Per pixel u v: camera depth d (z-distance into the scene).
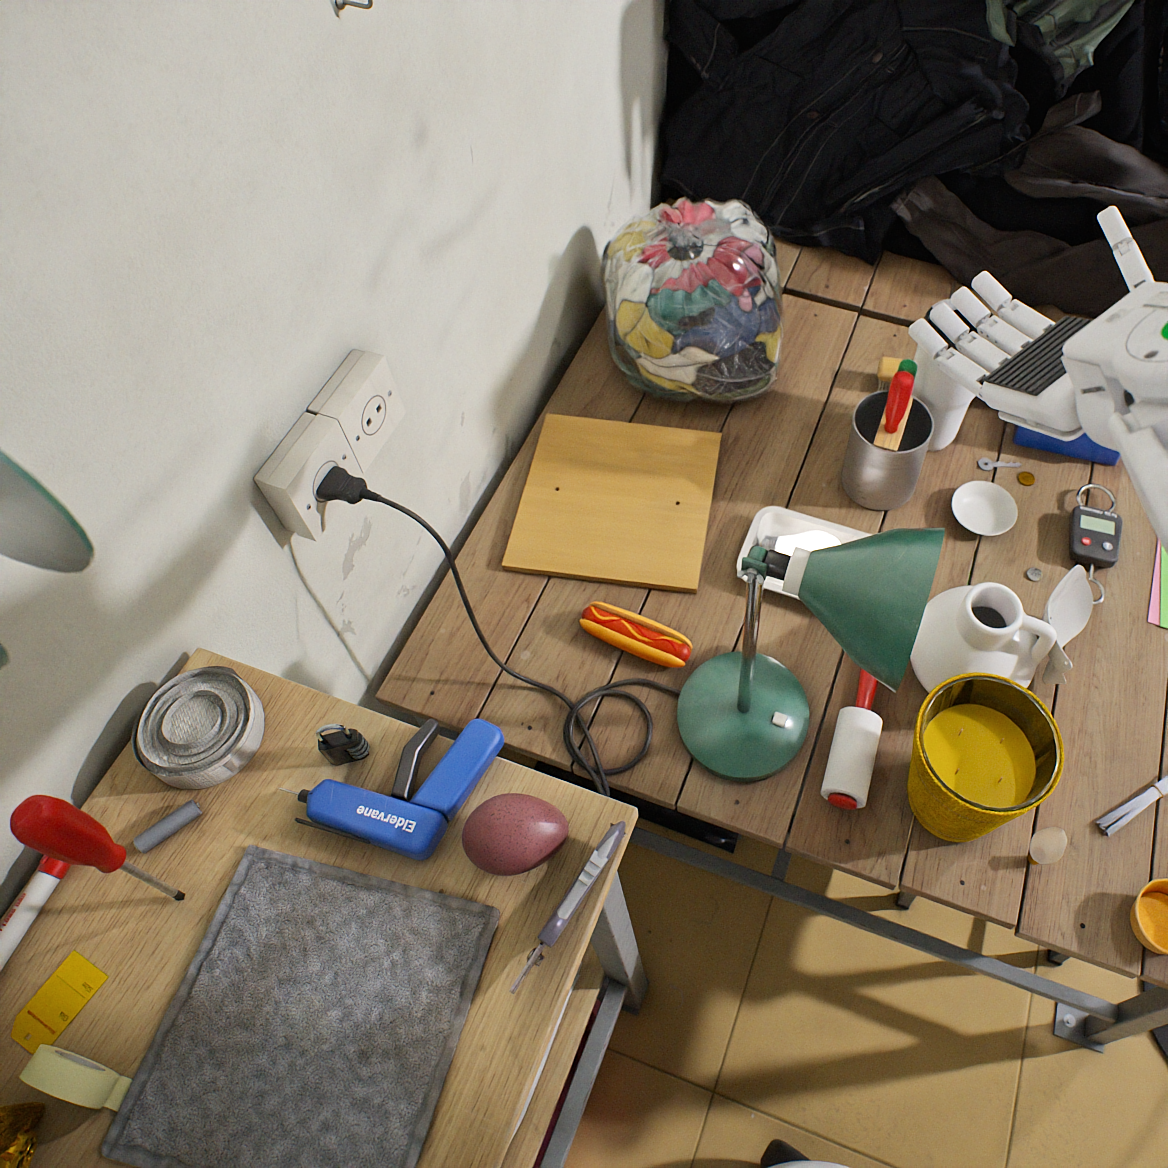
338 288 0.917
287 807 0.770
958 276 1.581
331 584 1.053
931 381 1.276
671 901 1.477
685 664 1.208
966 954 1.311
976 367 0.676
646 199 1.673
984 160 1.483
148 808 0.768
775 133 1.565
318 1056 0.669
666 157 1.670
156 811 0.767
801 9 1.403
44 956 0.707
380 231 0.956
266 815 0.766
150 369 0.726
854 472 1.309
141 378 0.720
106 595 0.748
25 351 0.623
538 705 1.174
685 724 1.143
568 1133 1.135
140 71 0.646
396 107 0.924
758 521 1.302
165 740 0.775
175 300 0.730
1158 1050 1.374
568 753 1.141
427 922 0.719
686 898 1.479
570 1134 1.134
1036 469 1.387
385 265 0.980
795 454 1.396
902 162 1.508
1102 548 1.282
